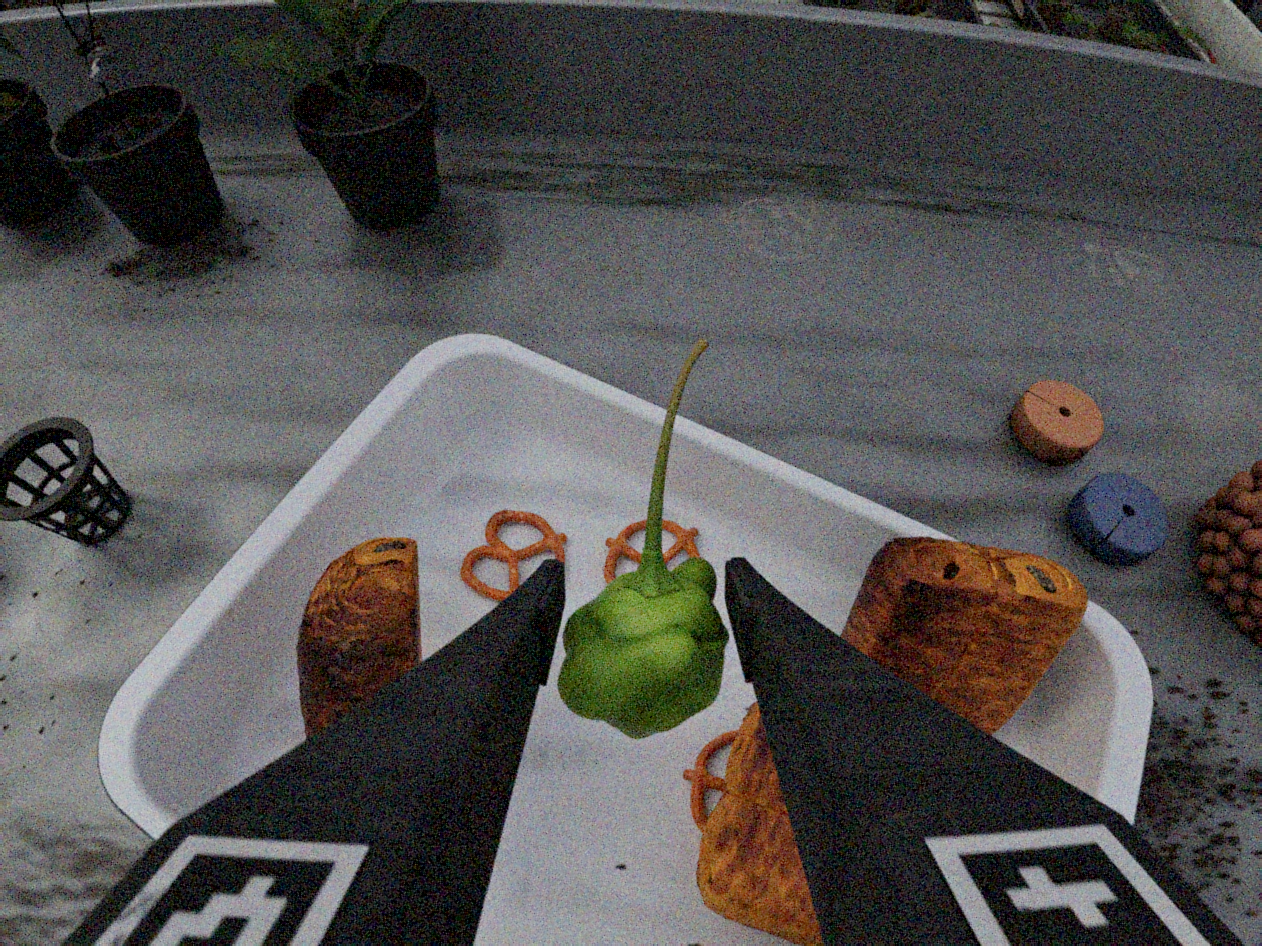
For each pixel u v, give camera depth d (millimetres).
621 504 347
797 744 83
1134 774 232
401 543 252
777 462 302
